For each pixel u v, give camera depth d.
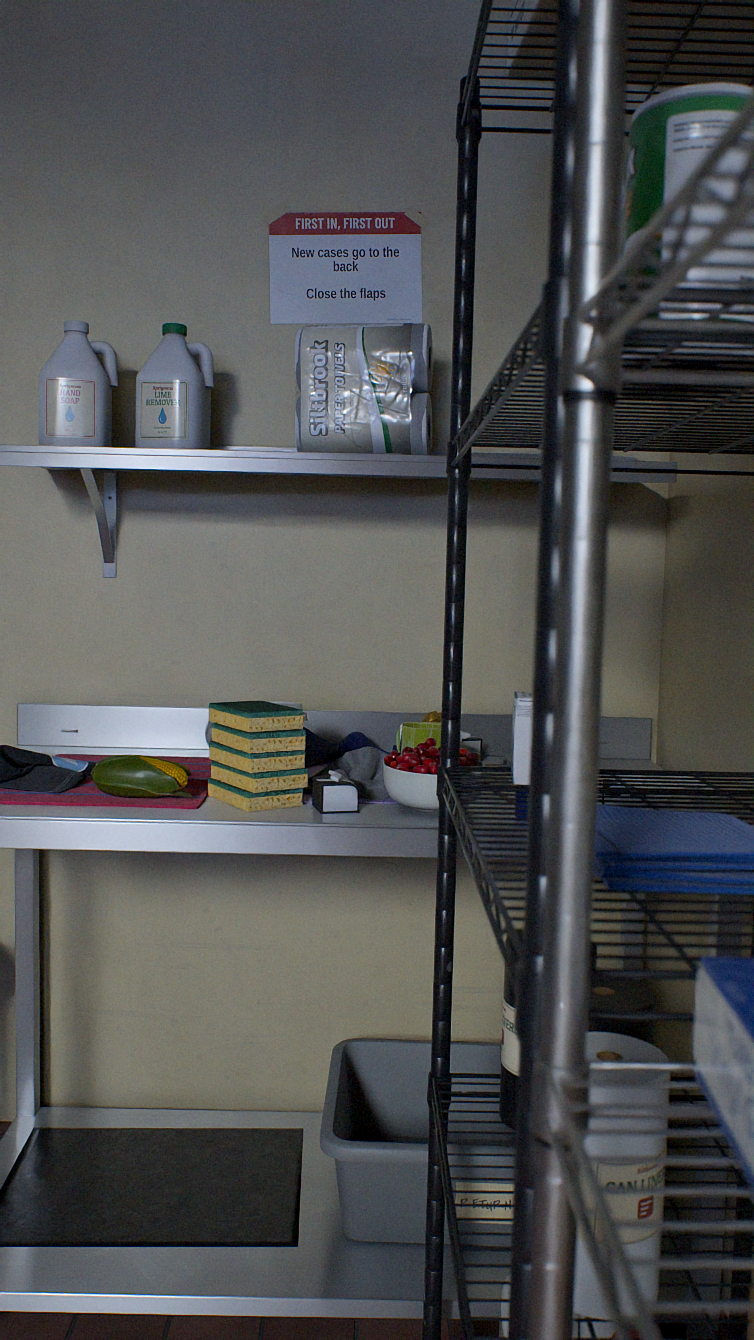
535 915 0.648
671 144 0.801
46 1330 1.717
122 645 2.013
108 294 1.960
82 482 1.987
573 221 0.551
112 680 2.018
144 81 1.930
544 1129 0.580
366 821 1.450
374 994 2.074
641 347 0.779
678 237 0.372
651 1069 0.588
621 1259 0.415
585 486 0.552
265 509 1.995
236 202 1.950
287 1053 2.081
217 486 1.991
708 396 0.979
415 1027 2.080
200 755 1.950
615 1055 0.987
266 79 1.932
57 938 2.057
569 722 0.563
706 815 0.960
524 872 0.885
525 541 2.006
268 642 2.016
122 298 1.961
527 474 1.718
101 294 1.960
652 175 0.814
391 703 2.028
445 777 1.313
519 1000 0.656
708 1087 0.540
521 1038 0.658
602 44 0.534
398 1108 1.953
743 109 0.303
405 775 1.482
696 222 0.406
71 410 1.791
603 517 0.556
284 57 1.930
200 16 1.922
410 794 1.483
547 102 1.942
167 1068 2.081
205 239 1.954
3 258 1.952
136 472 1.987
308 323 1.968
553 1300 0.588
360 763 1.676
